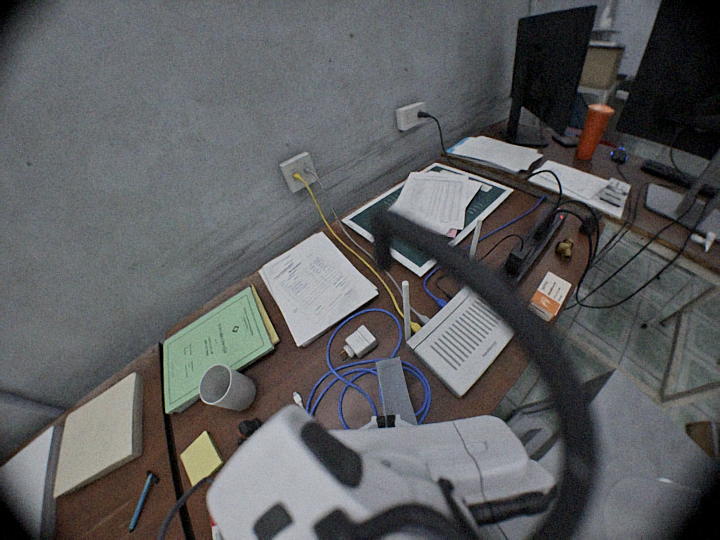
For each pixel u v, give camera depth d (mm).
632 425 267
